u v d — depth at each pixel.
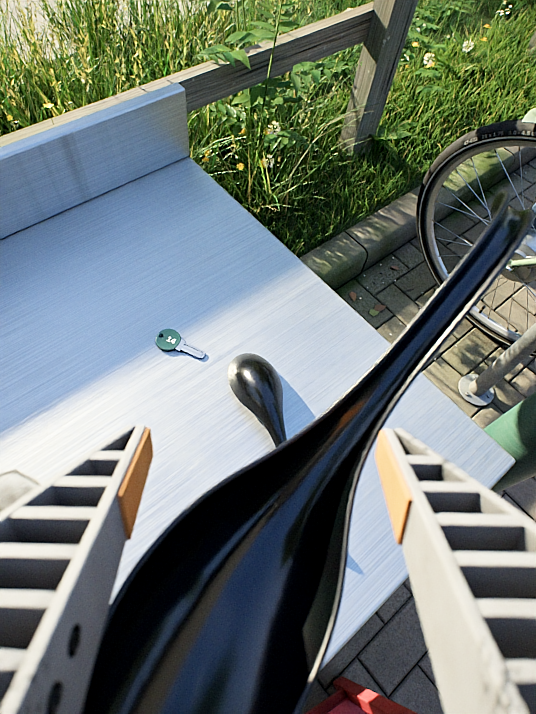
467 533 0.082
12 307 0.441
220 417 0.399
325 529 0.114
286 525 0.120
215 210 0.525
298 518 0.120
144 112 0.485
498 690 0.056
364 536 0.357
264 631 0.107
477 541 0.083
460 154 1.169
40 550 0.075
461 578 0.070
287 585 0.113
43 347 0.422
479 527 0.082
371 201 1.628
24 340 0.424
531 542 0.080
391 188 1.700
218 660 0.104
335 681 0.990
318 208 1.599
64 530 0.084
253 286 0.473
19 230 0.489
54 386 0.403
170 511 0.357
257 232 0.512
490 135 1.069
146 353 0.426
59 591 0.068
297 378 0.423
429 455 0.100
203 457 0.380
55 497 0.092
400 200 1.683
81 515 0.083
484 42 2.116
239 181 1.553
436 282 1.550
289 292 0.472
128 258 0.481
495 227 0.114
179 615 0.105
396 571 0.346
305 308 0.463
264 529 0.120
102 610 0.081
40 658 0.059
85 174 0.492
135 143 0.505
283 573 0.115
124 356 0.423
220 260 0.488
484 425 1.359
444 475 0.097
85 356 0.420
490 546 0.084
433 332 0.115
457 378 1.435
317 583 0.108
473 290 0.113
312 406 0.410
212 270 0.480
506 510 0.084
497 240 0.116
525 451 0.654
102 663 0.088
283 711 0.093
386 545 0.355
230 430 0.393
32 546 0.076
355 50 2.139
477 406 1.390
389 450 0.102
